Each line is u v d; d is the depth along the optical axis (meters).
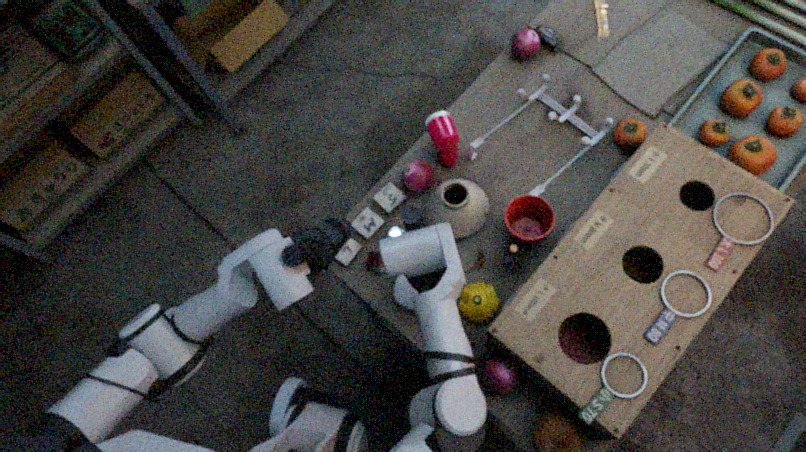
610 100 1.446
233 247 2.292
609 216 1.184
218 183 2.413
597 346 1.213
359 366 2.052
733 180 1.179
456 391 0.813
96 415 0.870
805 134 1.342
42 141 2.245
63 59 2.028
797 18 1.445
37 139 2.252
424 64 2.509
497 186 1.396
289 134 2.460
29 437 0.796
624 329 1.096
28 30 2.103
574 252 1.164
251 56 2.442
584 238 1.172
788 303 1.948
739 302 1.970
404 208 0.957
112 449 0.779
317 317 2.140
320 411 1.402
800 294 1.954
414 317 1.301
